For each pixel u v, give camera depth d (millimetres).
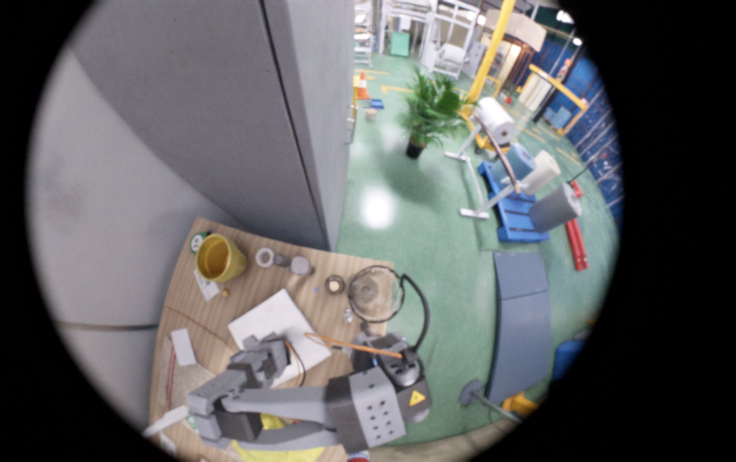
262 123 158
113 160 203
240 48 88
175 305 286
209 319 276
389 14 2878
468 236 1125
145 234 316
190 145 217
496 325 658
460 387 466
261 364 128
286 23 73
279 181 261
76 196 110
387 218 1311
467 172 1486
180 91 124
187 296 303
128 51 64
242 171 258
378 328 260
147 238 322
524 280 731
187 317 270
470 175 1461
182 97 132
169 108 147
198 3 50
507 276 818
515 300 664
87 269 119
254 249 372
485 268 945
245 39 82
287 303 290
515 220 974
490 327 669
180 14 53
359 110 2201
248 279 333
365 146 1779
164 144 228
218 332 261
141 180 297
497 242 1032
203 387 56
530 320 502
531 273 739
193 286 319
